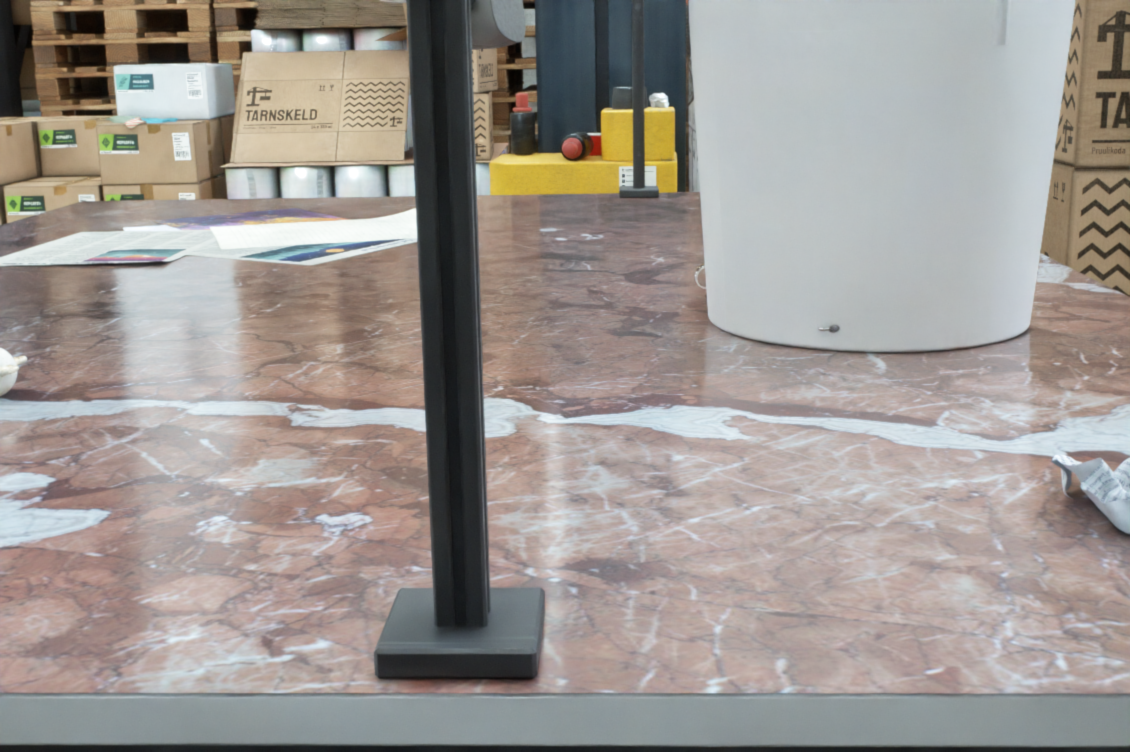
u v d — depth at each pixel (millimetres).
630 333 1080
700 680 490
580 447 777
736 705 481
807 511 664
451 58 460
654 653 513
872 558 602
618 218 1793
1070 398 861
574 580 584
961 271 981
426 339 484
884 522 647
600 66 3398
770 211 1000
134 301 1261
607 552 615
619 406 863
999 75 944
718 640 523
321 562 610
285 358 1016
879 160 952
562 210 1892
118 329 1134
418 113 465
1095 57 1893
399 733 489
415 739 489
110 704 491
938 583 573
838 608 550
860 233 970
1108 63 1894
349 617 550
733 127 1009
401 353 1025
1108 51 1890
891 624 534
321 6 5191
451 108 464
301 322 1149
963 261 979
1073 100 1932
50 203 5057
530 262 1443
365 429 822
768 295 1021
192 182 5022
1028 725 479
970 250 978
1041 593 561
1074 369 936
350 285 1324
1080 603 550
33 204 5060
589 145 3185
